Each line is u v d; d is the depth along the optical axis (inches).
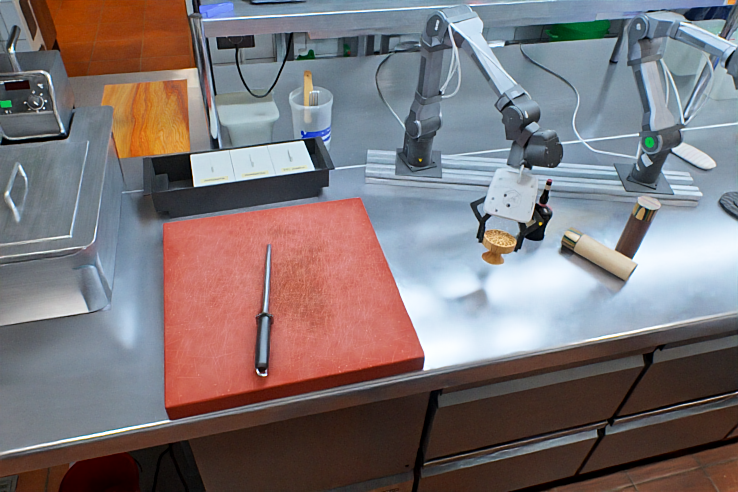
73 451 38.91
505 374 46.26
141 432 39.40
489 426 53.16
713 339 52.24
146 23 170.46
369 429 48.91
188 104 71.98
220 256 49.49
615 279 51.69
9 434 38.57
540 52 87.57
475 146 67.24
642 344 48.51
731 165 66.26
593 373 51.30
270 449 47.11
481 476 60.97
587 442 61.76
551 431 58.45
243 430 44.12
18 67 48.45
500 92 46.34
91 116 53.90
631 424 62.30
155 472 64.74
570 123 72.01
